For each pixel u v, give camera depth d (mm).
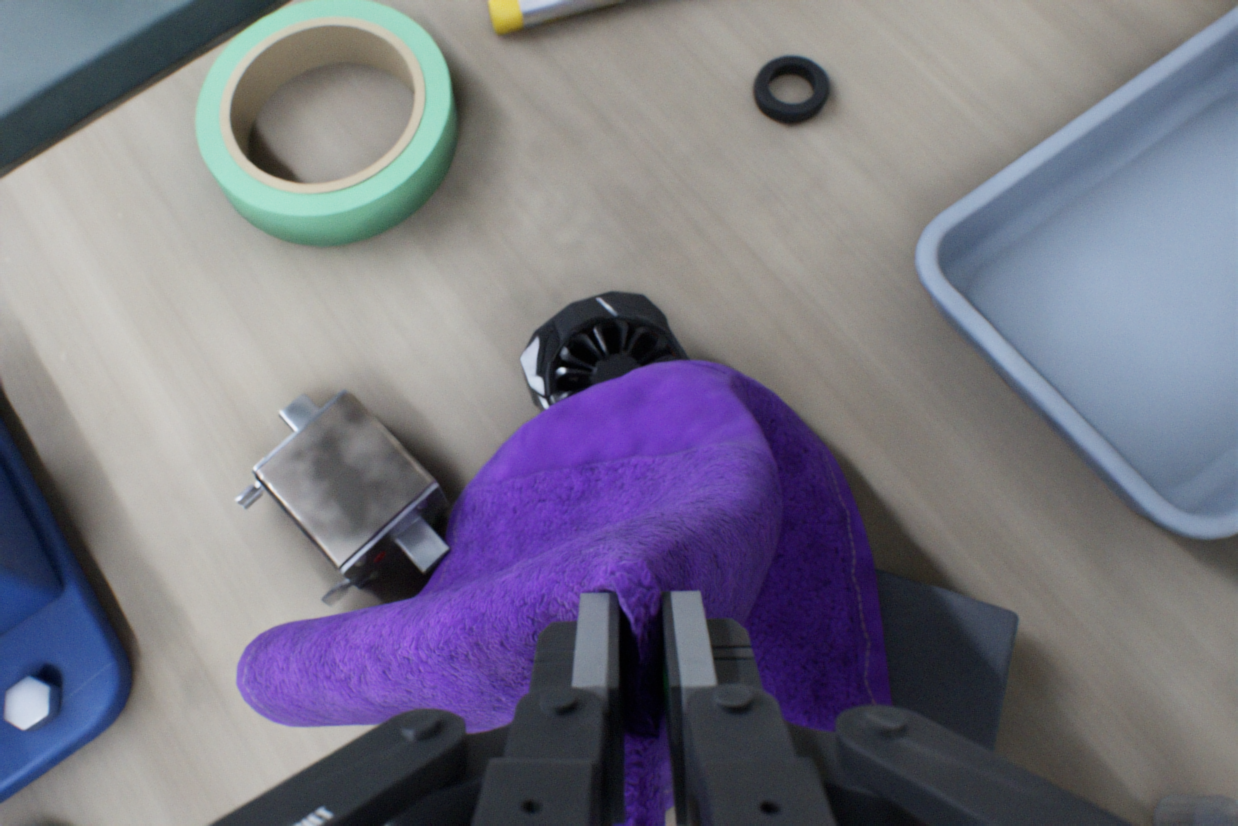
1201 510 341
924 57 426
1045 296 382
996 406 373
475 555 345
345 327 409
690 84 432
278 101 449
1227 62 400
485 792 115
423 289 411
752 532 239
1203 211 388
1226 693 334
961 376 378
